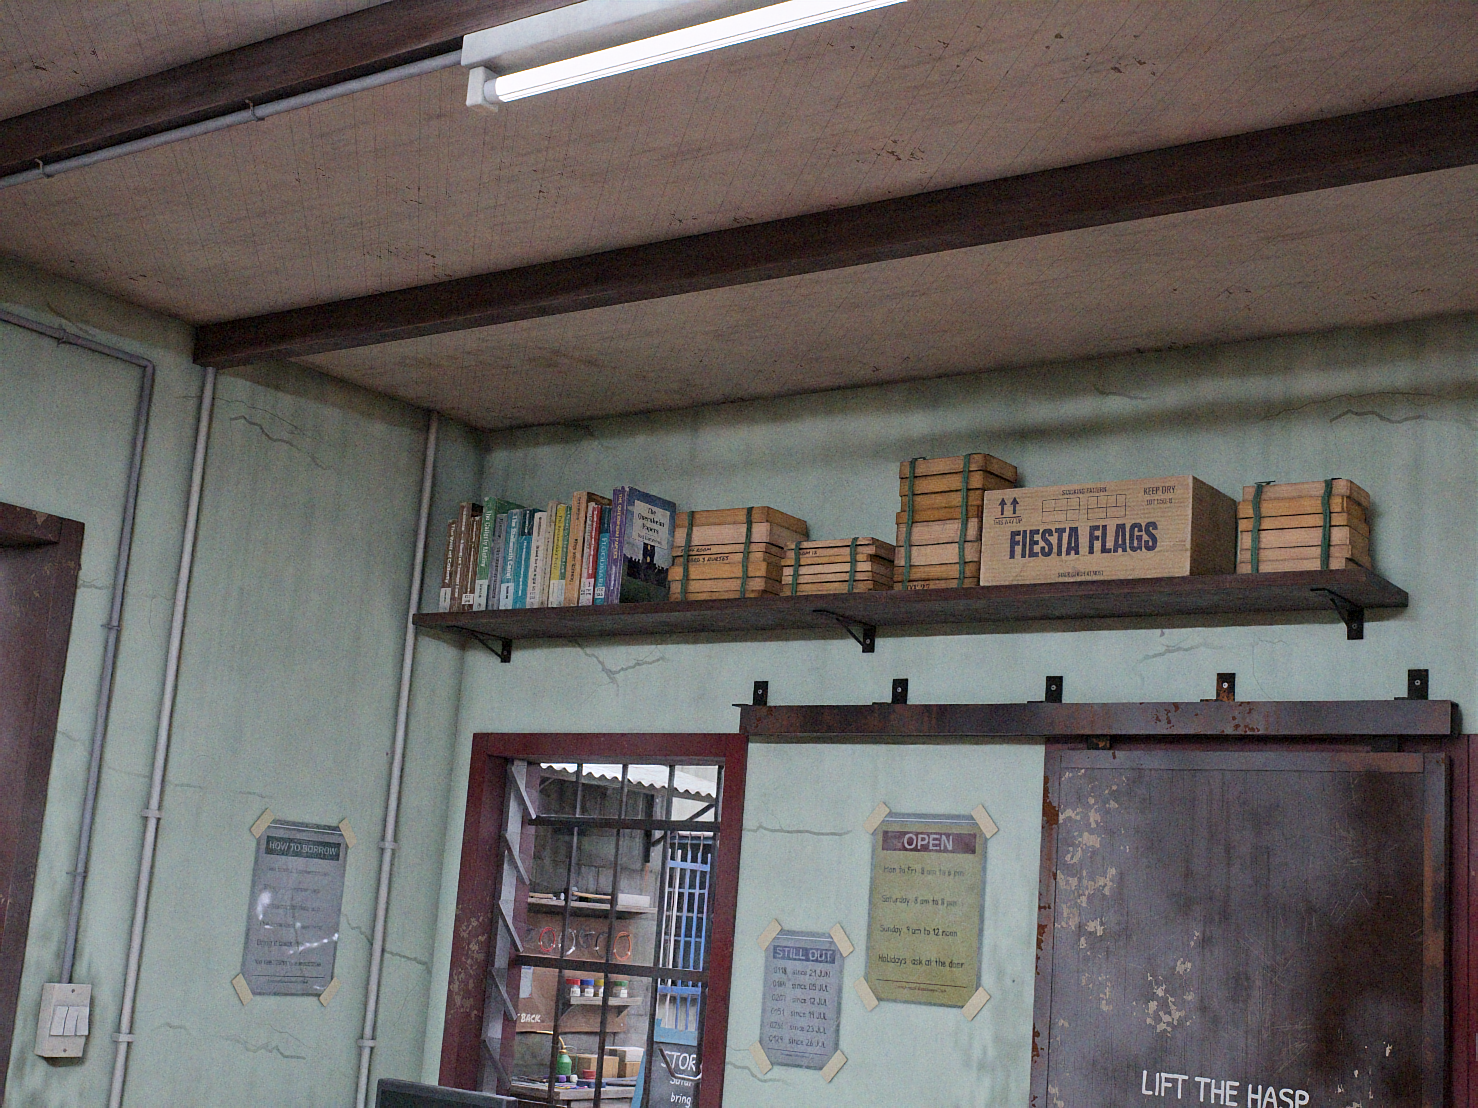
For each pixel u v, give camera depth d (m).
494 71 2.115
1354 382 3.044
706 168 2.616
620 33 2.003
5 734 3.233
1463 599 2.880
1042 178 2.535
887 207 2.672
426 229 2.931
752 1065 3.436
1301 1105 2.816
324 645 3.733
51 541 3.244
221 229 2.998
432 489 3.995
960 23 2.153
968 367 3.422
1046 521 3.091
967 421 3.444
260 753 3.591
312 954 3.664
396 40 2.179
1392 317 3.001
